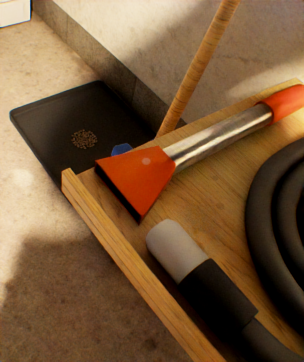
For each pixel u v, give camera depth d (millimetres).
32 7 1465
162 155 448
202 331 363
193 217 446
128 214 432
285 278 381
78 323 767
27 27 1388
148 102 1115
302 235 431
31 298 780
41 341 729
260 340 330
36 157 1003
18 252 838
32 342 724
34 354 710
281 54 695
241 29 742
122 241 387
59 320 763
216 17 532
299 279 394
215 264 365
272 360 324
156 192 424
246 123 517
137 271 372
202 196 468
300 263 397
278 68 715
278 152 504
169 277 394
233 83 823
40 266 828
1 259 819
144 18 961
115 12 1045
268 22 686
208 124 552
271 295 388
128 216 431
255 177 475
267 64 731
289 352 331
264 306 391
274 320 383
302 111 621
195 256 364
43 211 916
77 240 886
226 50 798
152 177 433
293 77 696
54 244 868
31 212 907
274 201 458
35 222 893
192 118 983
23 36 1347
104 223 396
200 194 469
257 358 330
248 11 710
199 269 355
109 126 1128
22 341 721
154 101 1090
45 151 1026
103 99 1197
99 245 889
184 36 878
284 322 383
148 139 1124
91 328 766
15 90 1159
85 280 829
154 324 796
